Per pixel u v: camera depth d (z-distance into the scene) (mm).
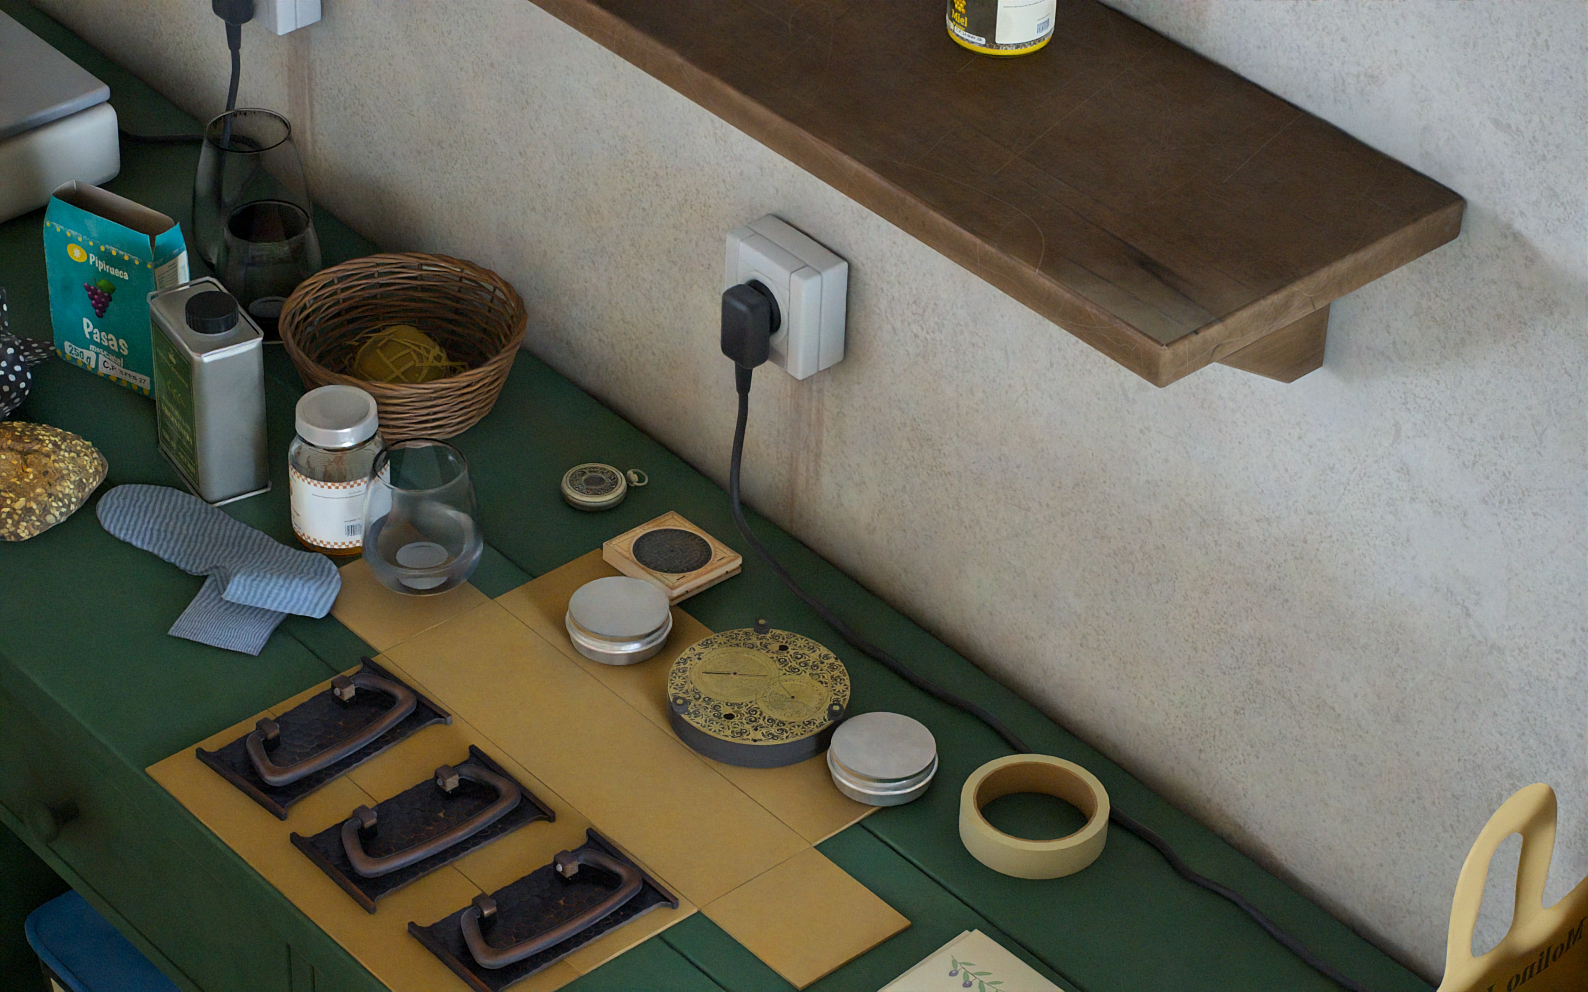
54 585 2703
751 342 2629
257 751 2534
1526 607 2246
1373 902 2453
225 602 2686
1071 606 2579
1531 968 2078
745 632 2641
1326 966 2417
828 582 2730
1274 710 2458
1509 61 2097
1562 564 2210
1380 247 2120
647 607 2654
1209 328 2047
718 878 2473
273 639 2662
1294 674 2429
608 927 2429
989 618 2656
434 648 2654
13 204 3055
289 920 2452
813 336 2630
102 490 2794
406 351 2870
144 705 2601
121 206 2856
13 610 2679
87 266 2853
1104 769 2575
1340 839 2455
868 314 2631
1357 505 2326
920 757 2535
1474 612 2282
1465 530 2262
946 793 2551
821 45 2274
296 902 2444
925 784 2541
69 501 2754
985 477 2599
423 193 3013
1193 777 2547
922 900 2466
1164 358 2031
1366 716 2391
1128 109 2225
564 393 2907
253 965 2582
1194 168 2175
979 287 2527
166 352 2756
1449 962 2001
